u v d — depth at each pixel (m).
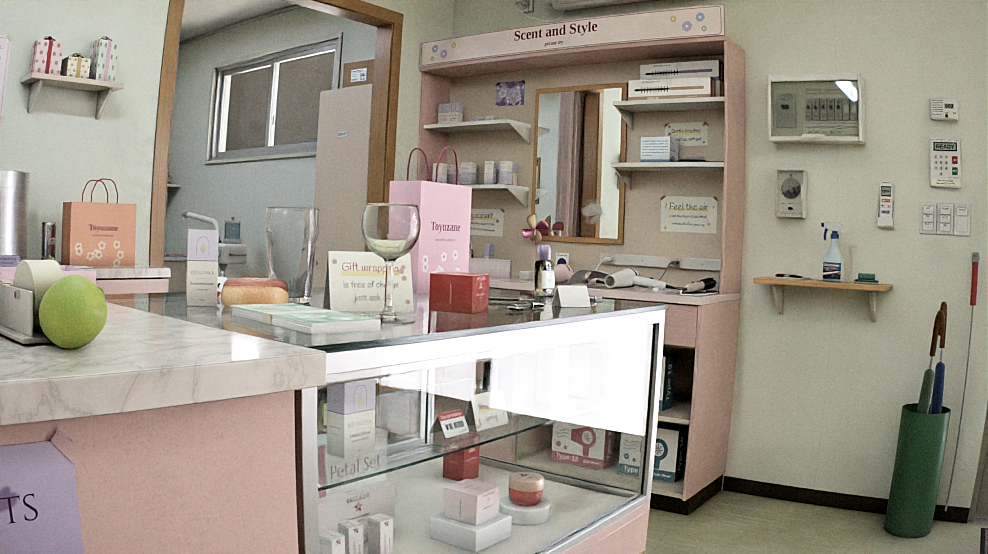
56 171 2.339
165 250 5.484
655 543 2.545
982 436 2.470
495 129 3.798
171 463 0.652
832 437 2.854
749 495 3.045
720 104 3.012
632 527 1.450
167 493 0.647
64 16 2.295
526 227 3.719
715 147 3.152
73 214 2.157
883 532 2.500
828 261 2.742
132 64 2.552
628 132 3.395
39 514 0.535
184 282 5.457
